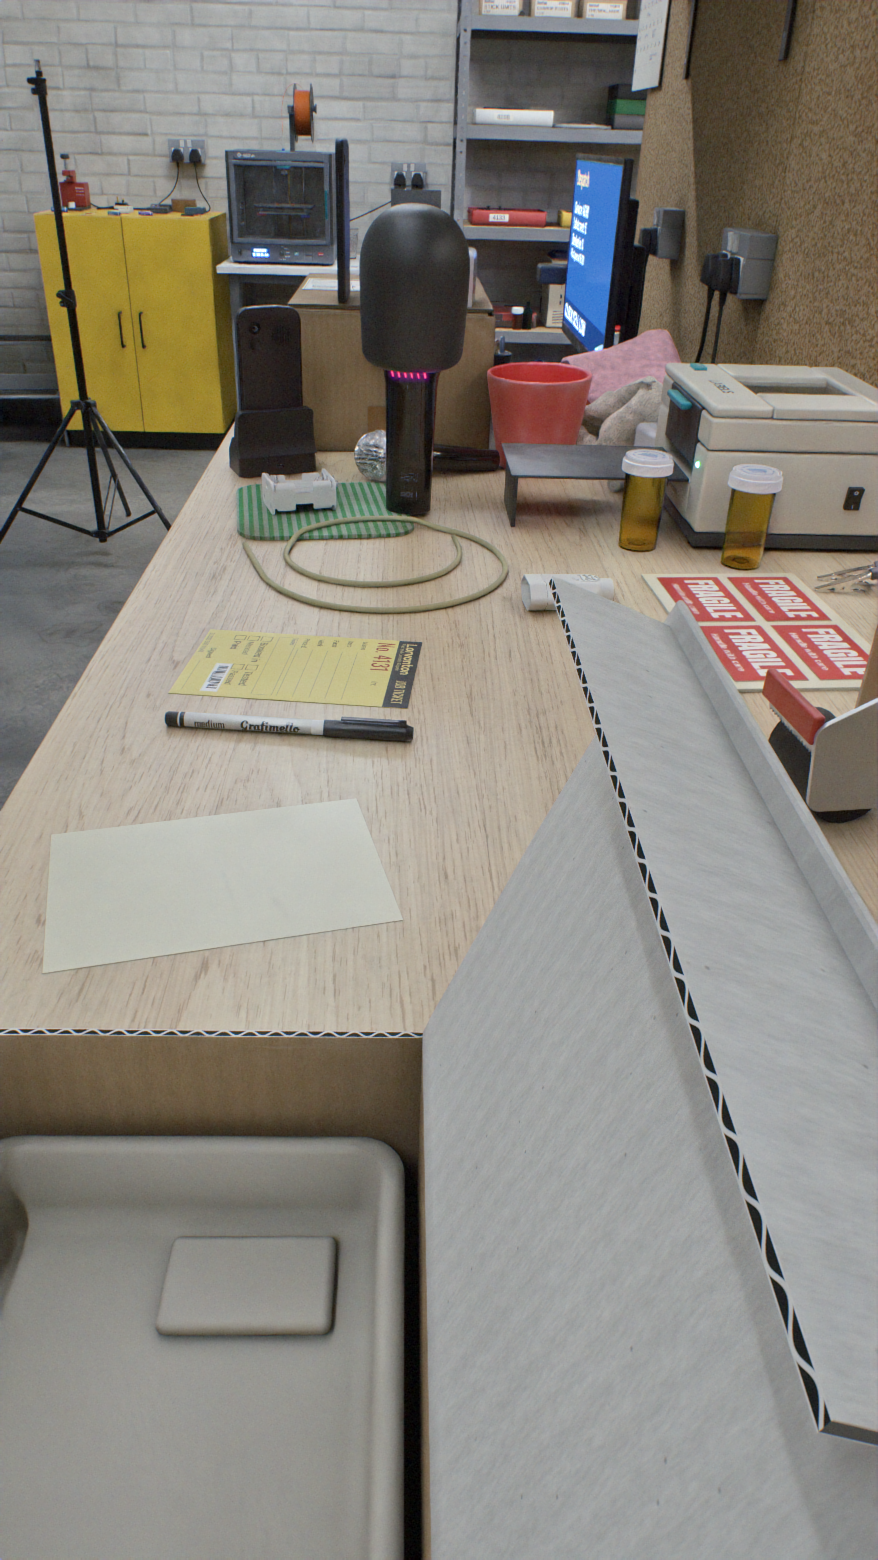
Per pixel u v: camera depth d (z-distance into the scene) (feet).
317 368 3.668
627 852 0.719
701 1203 0.509
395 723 1.989
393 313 2.802
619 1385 0.520
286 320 3.338
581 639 0.675
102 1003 1.388
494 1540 0.580
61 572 10.836
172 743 1.979
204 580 2.698
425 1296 0.833
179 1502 0.864
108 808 1.785
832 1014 0.422
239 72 13.944
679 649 0.748
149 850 1.682
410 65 13.937
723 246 5.409
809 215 4.622
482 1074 0.831
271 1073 1.037
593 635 0.692
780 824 0.558
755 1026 0.392
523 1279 0.652
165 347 14.283
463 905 1.586
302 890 1.604
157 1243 1.064
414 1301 1.034
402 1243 0.968
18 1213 1.071
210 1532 0.846
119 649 2.328
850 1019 0.426
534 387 3.428
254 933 1.515
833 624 2.539
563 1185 0.644
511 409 3.506
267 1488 0.875
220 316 14.481
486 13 12.719
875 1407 0.271
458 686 2.218
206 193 14.664
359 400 3.727
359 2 13.571
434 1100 0.919
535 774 1.919
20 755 7.679
